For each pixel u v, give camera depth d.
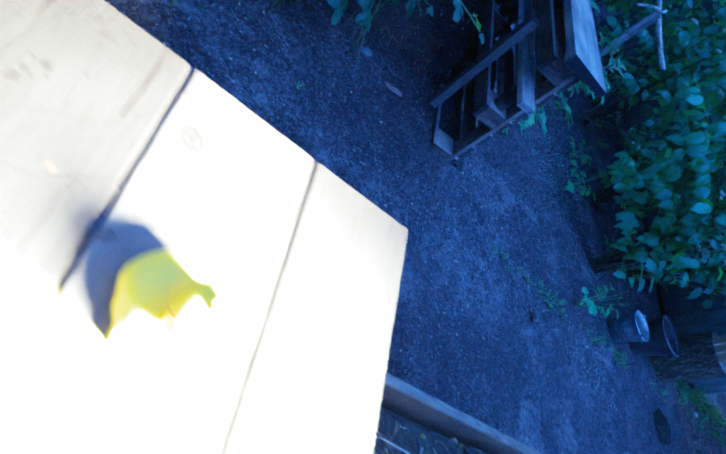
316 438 0.382
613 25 4.106
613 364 3.175
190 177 0.378
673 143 3.419
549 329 2.728
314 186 0.469
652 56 4.157
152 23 1.548
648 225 4.752
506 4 2.644
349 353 0.432
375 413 0.431
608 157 4.649
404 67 2.540
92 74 0.350
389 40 2.508
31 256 0.287
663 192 2.918
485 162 2.843
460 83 2.464
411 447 0.846
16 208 0.290
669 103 3.320
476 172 2.723
